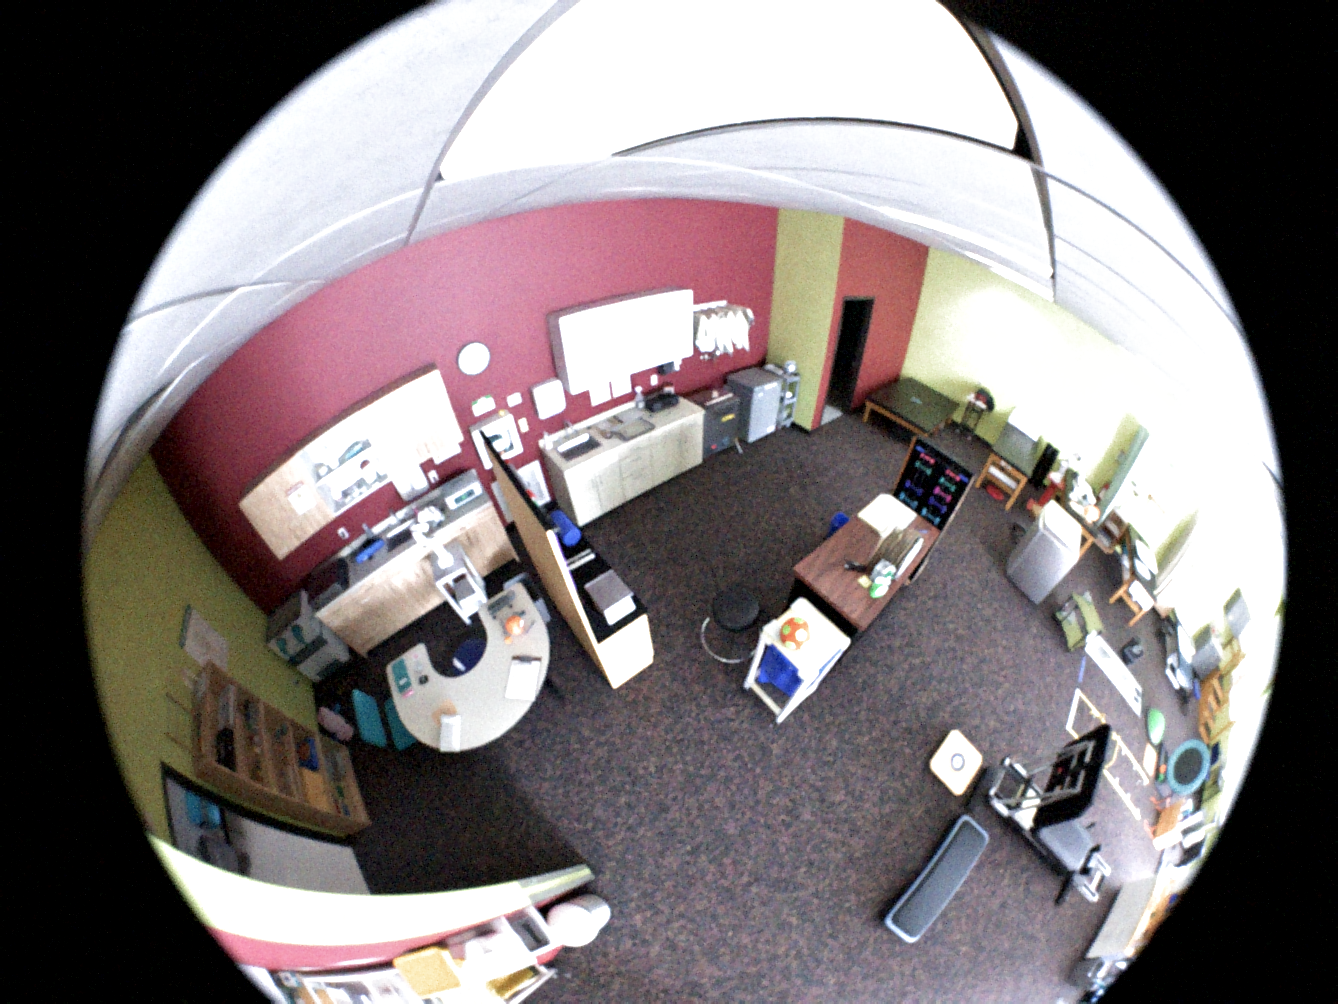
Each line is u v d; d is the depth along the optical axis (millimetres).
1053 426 4210
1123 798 1410
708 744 2711
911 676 2968
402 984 626
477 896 779
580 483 3737
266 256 245
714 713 2876
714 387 4971
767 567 3822
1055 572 2947
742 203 3173
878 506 2809
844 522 3920
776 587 3660
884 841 2070
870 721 2742
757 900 1889
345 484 2489
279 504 1839
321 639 2522
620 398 4128
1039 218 338
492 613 2608
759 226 3534
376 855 1784
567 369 3168
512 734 2719
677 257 3305
